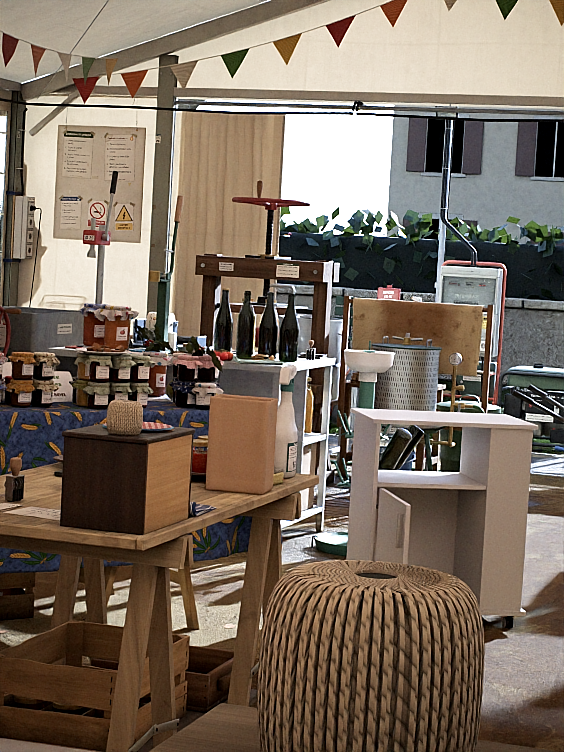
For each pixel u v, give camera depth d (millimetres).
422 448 9813
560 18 9789
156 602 3367
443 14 10230
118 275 10987
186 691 3911
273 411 3803
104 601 4241
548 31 10031
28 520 3251
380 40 10362
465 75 10205
